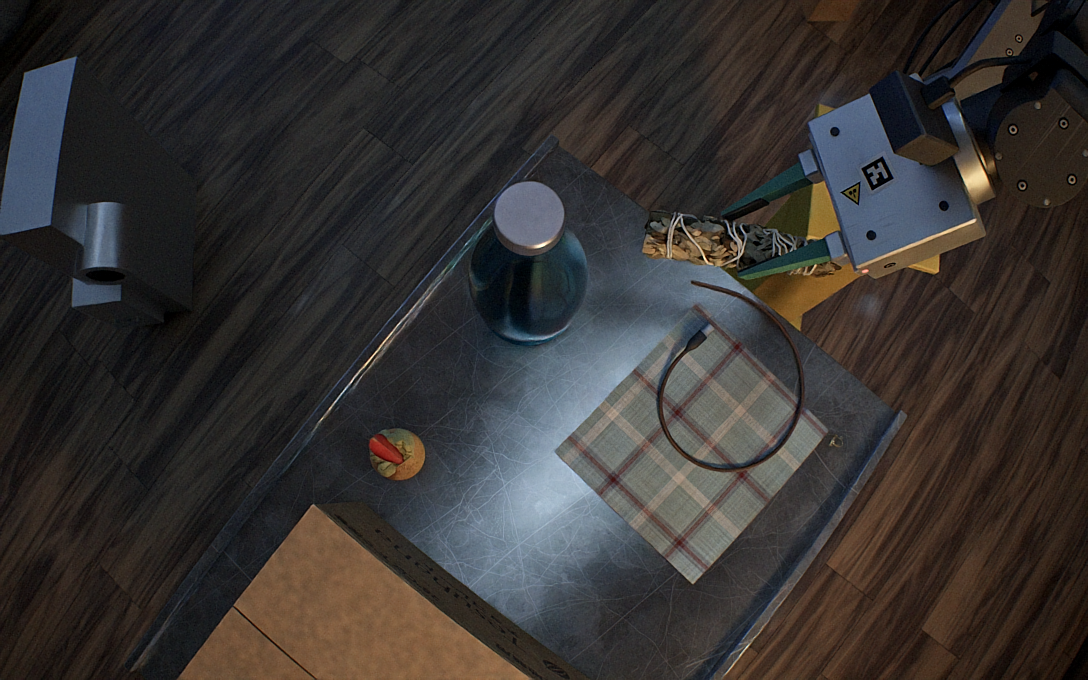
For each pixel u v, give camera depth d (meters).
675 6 1.755
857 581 1.506
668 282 0.790
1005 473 1.556
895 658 1.472
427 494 0.743
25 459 1.501
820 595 1.500
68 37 1.719
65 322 1.568
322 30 1.720
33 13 1.738
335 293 1.597
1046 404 1.590
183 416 1.537
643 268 0.792
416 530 0.736
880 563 1.514
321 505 0.580
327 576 0.553
